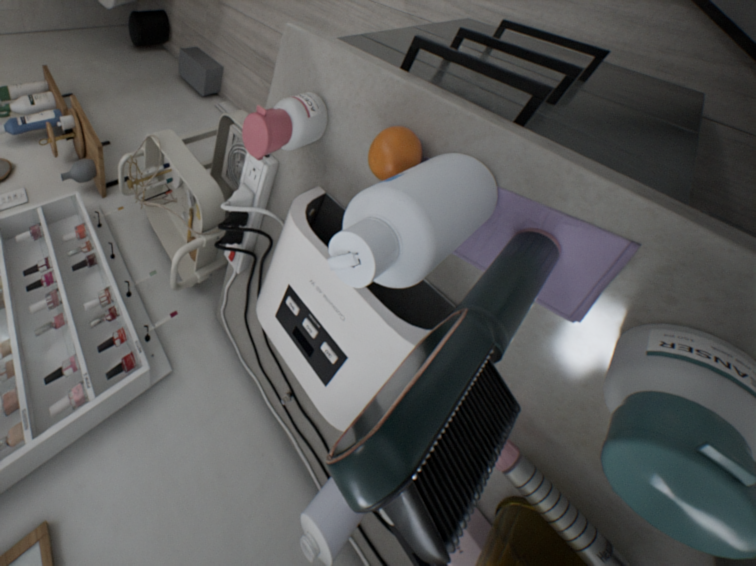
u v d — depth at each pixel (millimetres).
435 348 169
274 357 647
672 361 194
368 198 236
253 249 631
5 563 501
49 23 2207
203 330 830
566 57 579
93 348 754
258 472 636
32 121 1269
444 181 245
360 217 237
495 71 329
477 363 165
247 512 593
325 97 415
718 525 153
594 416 263
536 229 263
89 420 625
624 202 225
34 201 1079
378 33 541
